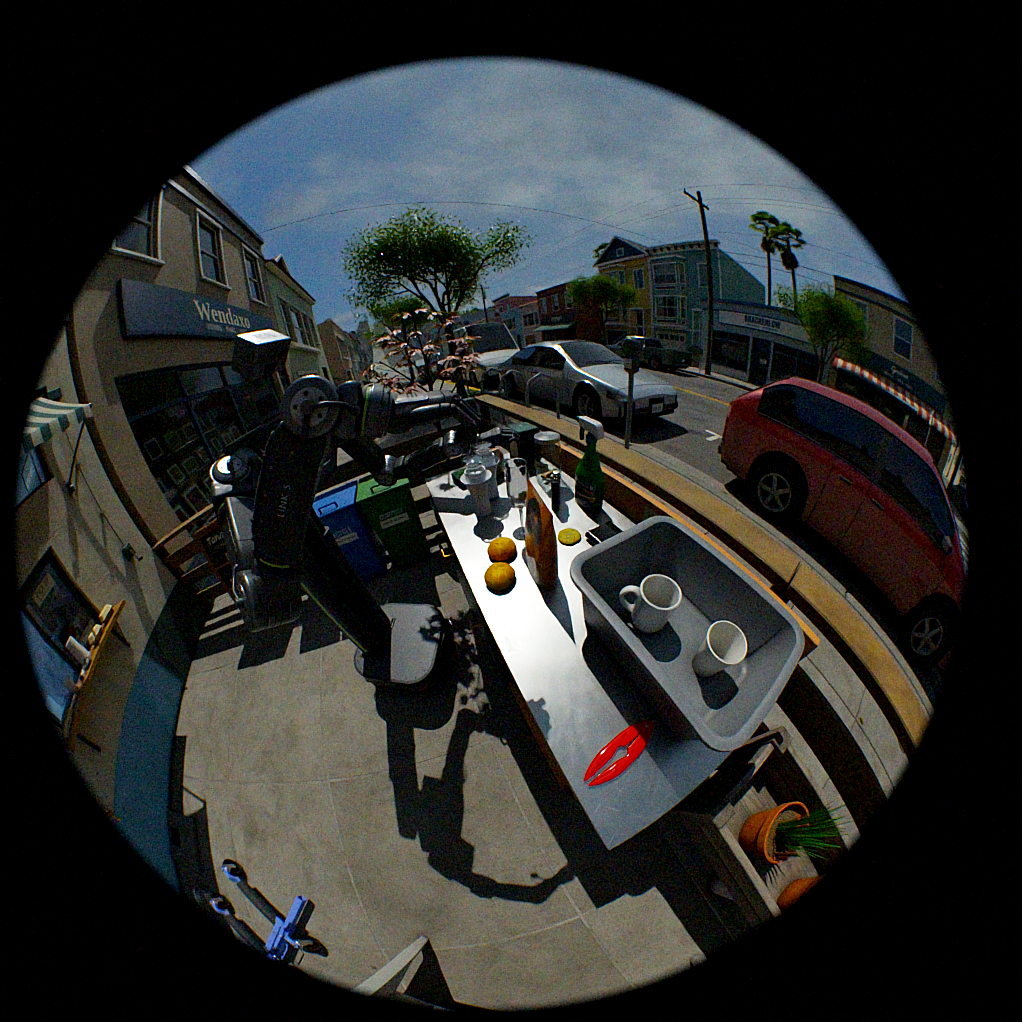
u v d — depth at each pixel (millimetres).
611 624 341
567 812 676
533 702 394
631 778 260
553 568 526
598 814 229
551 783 792
